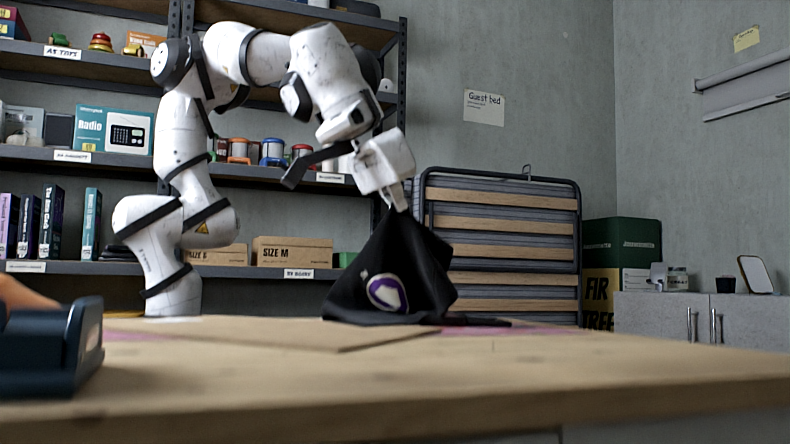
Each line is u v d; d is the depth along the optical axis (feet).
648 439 1.463
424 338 2.339
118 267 5.734
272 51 3.534
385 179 2.839
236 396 1.122
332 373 1.423
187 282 3.834
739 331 5.694
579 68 9.243
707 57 7.786
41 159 5.576
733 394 1.491
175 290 3.787
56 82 6.482
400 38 7.037
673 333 6.455
